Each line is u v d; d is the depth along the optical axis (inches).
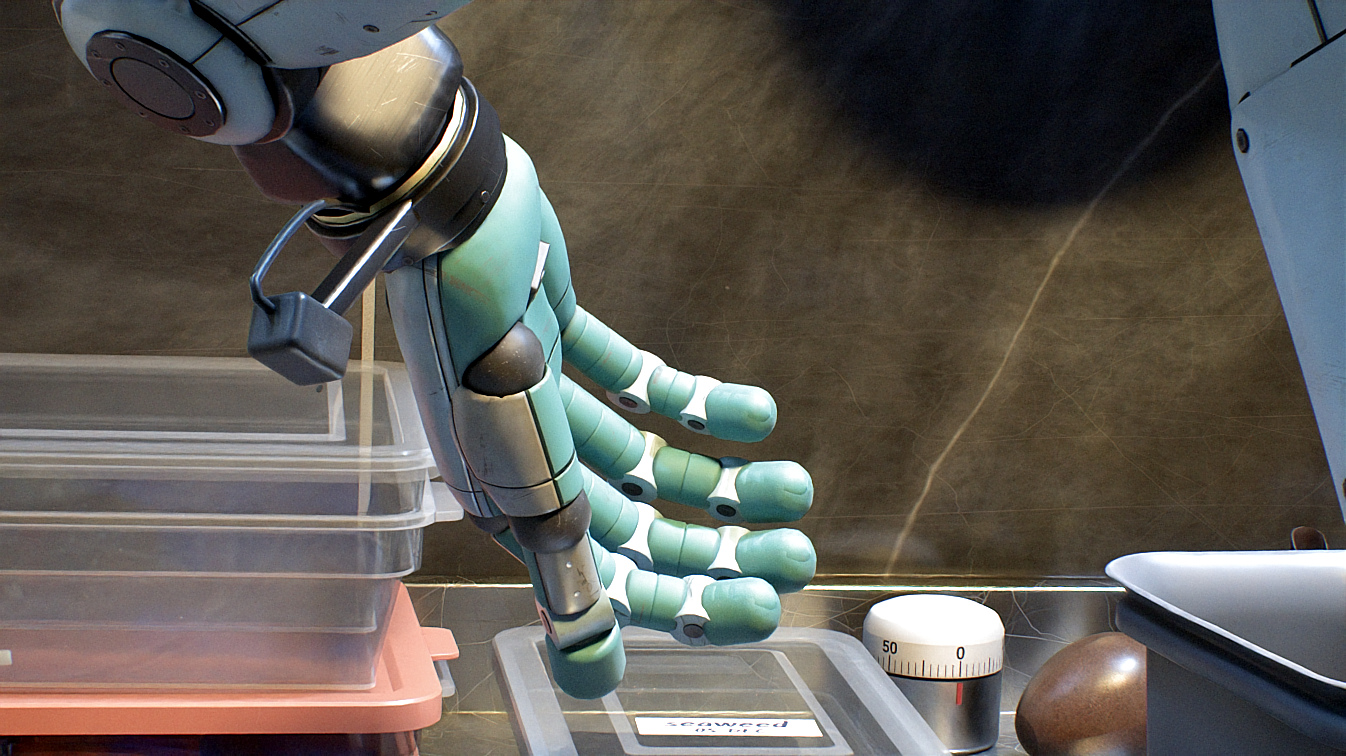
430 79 37.11
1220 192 58.62
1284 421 59.46
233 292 56.53
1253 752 41.51
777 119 57.33
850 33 57.27
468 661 57.29
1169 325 58.88
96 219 56.02
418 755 52.95
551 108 56.77
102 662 49.35
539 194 39.60
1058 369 58.73
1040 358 58.65
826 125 57.47
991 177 58.01
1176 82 58.20
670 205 57.32
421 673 49.24
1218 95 58.34
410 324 38.63
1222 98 58.36
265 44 34.64
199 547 57.14
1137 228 58.52
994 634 55.80
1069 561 59.32
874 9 57.26
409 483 57.46
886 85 57.50
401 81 36.96
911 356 58.33
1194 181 58.53
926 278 58.14
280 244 35.42
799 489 42.77
